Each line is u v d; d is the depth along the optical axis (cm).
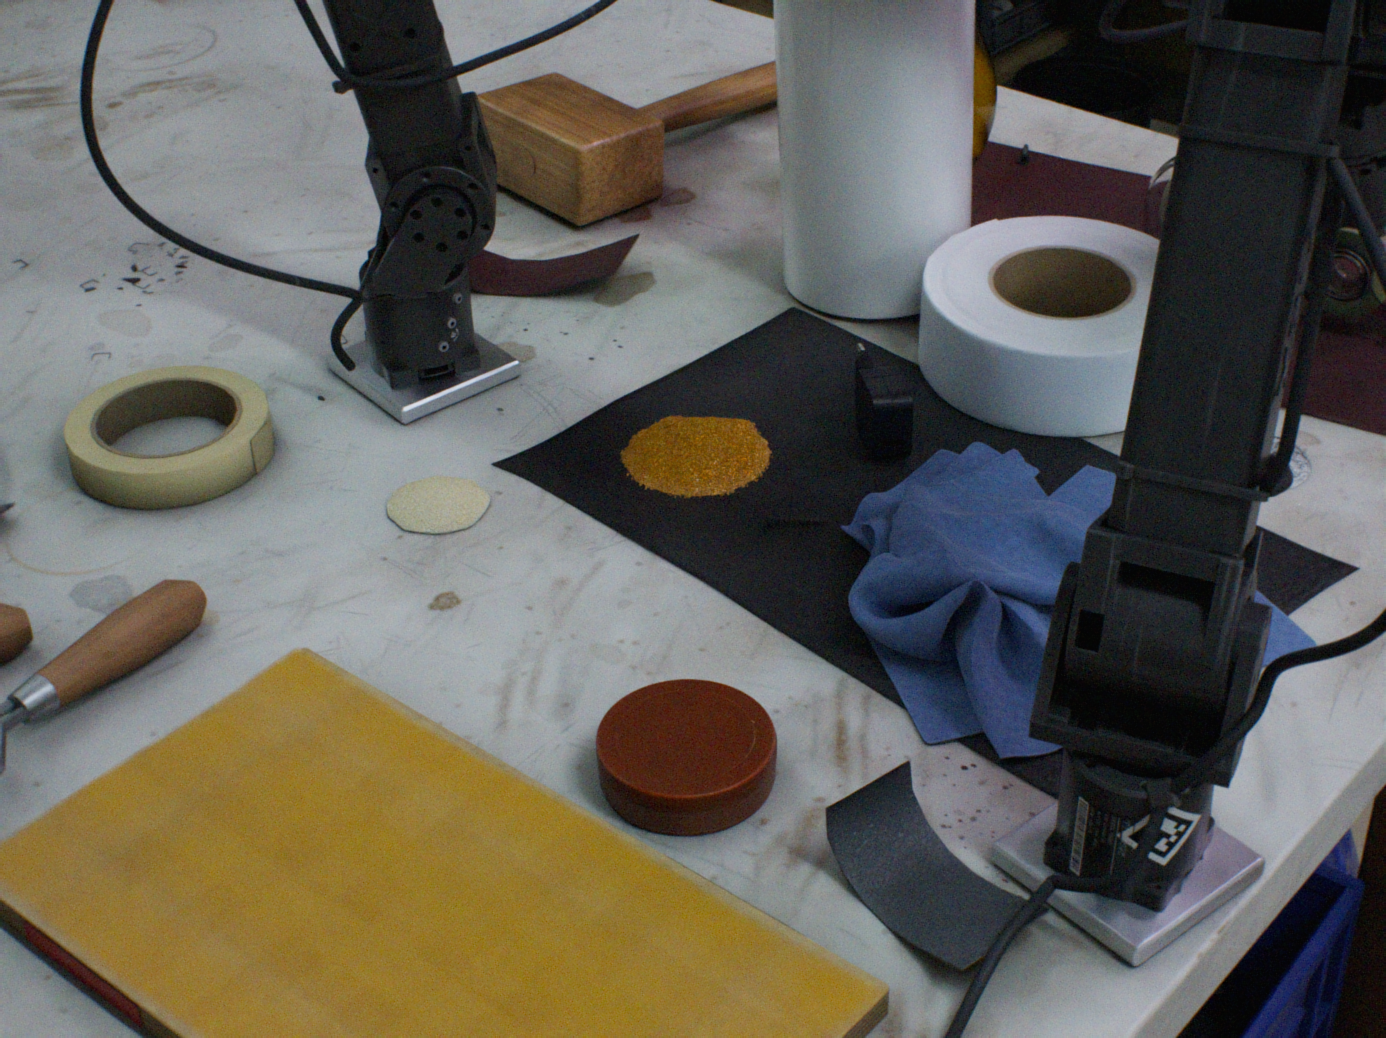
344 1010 82.4
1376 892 151.2
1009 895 87.6
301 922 86.2
